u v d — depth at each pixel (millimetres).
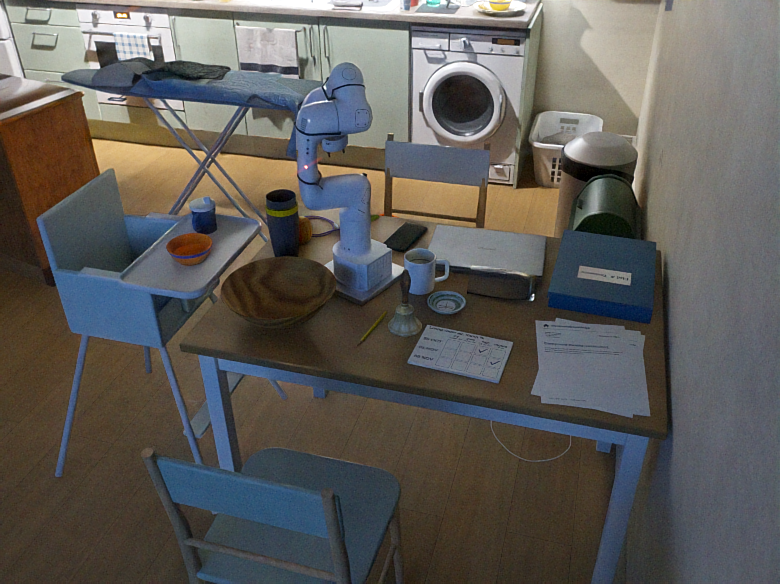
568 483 2321
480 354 1677
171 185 4193
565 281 1857
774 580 742
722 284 1215
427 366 1648
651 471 1697
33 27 4421
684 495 1269
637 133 4206
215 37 4123
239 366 1776
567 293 1811
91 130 4788
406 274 1693
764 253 974
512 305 1851
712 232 1376
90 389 2725
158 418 2591
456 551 2115
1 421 2588
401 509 2243
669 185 2202
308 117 1637
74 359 2875
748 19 1335
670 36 2956
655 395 1564
